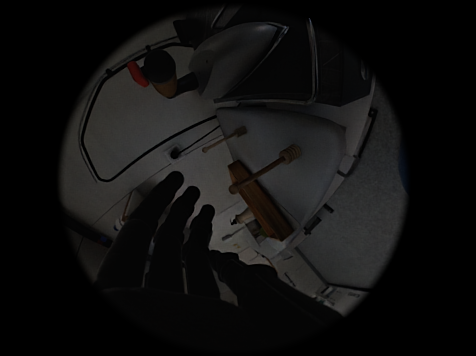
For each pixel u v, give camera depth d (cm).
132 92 25.9
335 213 100.6
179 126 43.6
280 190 24.4
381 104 24.4
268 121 15.5
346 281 101.7
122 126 30.6
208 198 77.0
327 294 125.8
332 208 103.0
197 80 16.1
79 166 24.7
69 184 23.2
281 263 254.1
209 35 11.9
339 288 108.9
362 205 63.5
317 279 186.9
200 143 53.1
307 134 10.7
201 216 9.3
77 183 26.3
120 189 42.7
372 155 43.7
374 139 38.3
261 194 33.3
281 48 6.1
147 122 35.7
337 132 7.9
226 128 34.2
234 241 149.5
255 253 191.8
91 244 37.5
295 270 227.1
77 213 30.2
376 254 50.6
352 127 17.7
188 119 43.8
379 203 46.6
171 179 7.4
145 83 6.0
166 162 49.7
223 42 6.1
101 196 37.5
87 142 23.7
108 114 24.7
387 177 36.8
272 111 14.6
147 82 6.2
